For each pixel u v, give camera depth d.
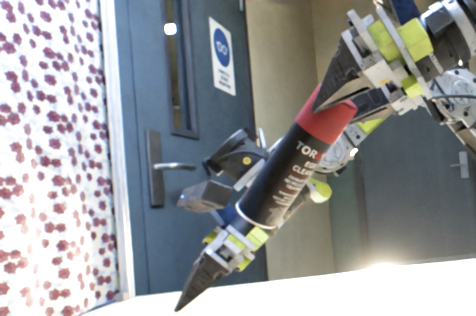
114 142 1.060
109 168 1.060
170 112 1.456
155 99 1.386
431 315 0.682
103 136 1.051
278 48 2.732
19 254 0.799
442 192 3.797
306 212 3.018
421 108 3.817
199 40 1.716
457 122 0.817
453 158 3.815
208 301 0.933
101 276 1.002
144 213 1.278
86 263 0.958
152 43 1.398
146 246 1.274
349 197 3.762
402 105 0.484
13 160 0.805
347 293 0.883
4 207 0.784
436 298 0.778
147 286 1.260
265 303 0.866
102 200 1.027
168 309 0.896
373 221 3.753
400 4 0.430
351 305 0.787
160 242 1.341
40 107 0.883
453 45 0.420
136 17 1.328
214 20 1.867
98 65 1.058
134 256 1.216
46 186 0.879
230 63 1.990
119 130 1.063
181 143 1.514
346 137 0.676
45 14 0.912
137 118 1.288
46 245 0.868
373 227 3.751
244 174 0.627
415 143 3.801
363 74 0.384
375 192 3.764
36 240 0.844
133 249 1.215
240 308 0.845
